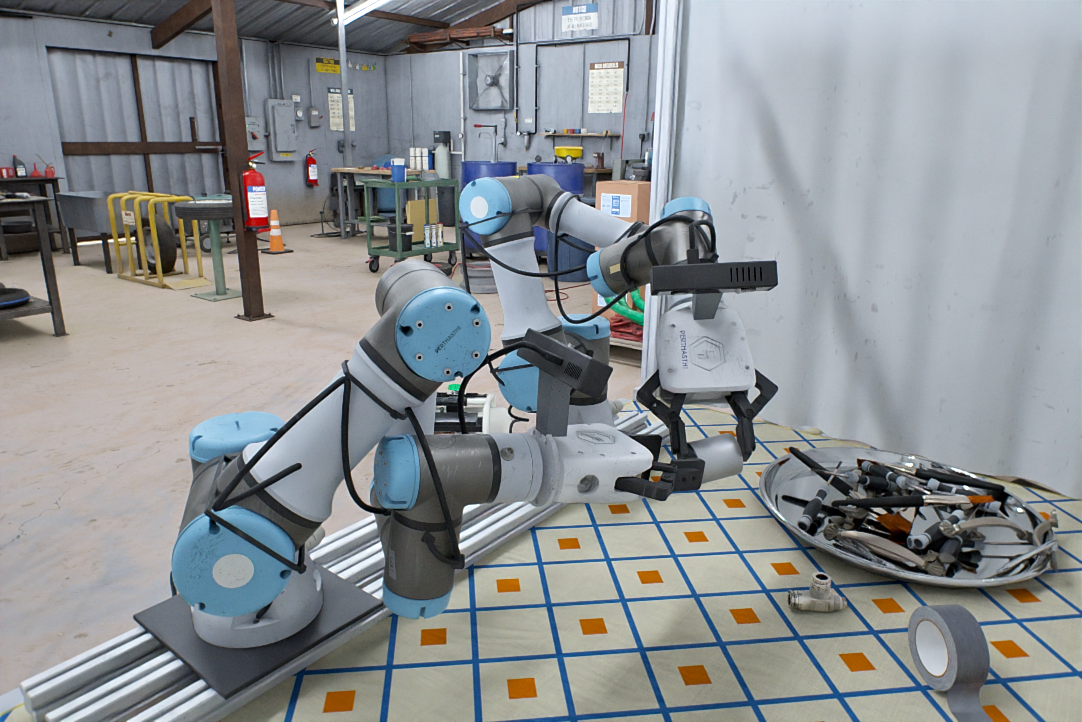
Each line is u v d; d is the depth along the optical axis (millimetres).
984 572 907
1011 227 1083
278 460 583
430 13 10024
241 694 680
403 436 625
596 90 9296
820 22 1185
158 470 2813
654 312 1455
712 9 1297
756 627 804
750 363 791
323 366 4112
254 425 708
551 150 9913
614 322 4457
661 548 959
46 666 1764
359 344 599
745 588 874
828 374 1322
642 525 1015
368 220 6821
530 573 900
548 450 669
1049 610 836
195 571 556
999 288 1109
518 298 1010
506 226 990
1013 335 1118
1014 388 1137
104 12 8012
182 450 2995
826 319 1311
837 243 1267
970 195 1115
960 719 675
